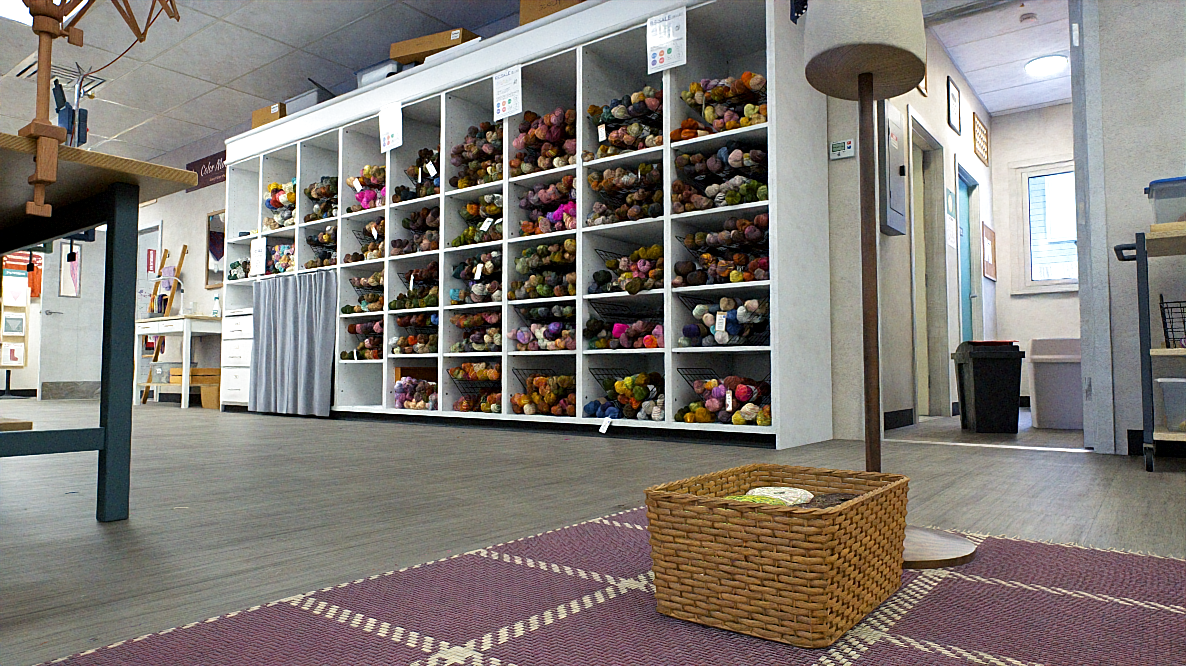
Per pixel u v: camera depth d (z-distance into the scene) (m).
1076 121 3.254
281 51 5.827
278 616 1.003
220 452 3.090
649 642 0.906
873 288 1.423
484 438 3.734
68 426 4.566
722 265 3.378
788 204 3.353
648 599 1.078
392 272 4.921
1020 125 7.182
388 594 1.101
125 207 1.705
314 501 1.921
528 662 0.844
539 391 4.061
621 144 3.845
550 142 4.238
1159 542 1.456
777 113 3.289
